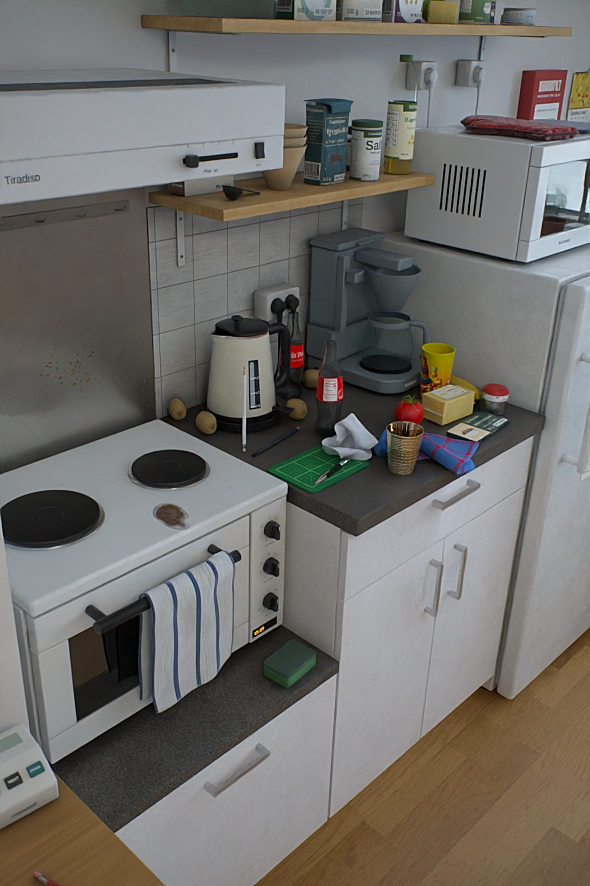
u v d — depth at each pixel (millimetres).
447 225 2121
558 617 2468
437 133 2065
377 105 2172
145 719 1600
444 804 2141
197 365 2002
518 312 2028
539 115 2649
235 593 1683
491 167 1993
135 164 1238
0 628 1233
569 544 2340
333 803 1955
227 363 1874
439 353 2121
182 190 1719
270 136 1407
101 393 1831
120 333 1816
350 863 1985
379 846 2028
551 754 2299
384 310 2115
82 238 1676
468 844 2040
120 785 1463
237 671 1724
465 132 2077
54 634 1377
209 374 1938
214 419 1887
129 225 1745
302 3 1682
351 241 2099
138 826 1457
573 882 1960
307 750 1790
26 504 1557
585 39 2785
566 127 1994
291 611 1830
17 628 1383
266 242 2034
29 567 1404
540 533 2176
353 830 2065
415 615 1947
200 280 1925
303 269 2158
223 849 1677
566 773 2242
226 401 1903
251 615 1745
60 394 1757
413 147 2122
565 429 2066
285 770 1752
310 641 1815
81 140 1164
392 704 2010
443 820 2099
